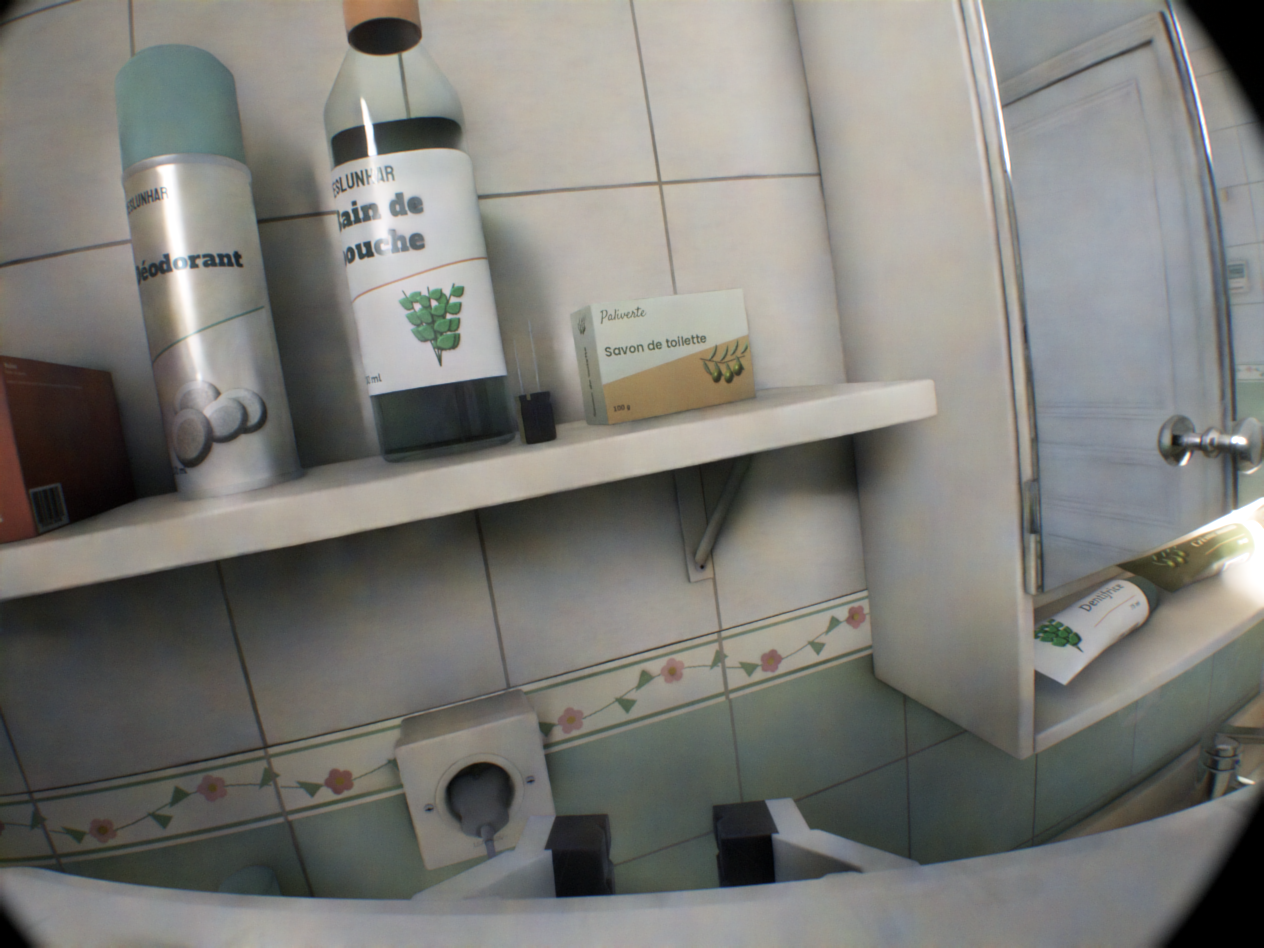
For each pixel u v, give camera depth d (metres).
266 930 0.064
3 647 0.324
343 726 0.381
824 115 0.417
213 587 0.355
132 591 0.343
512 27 0.374
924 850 0.517
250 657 0.363
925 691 0.425
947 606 0.393
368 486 0.232
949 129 0.323
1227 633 0.405
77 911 0.064
